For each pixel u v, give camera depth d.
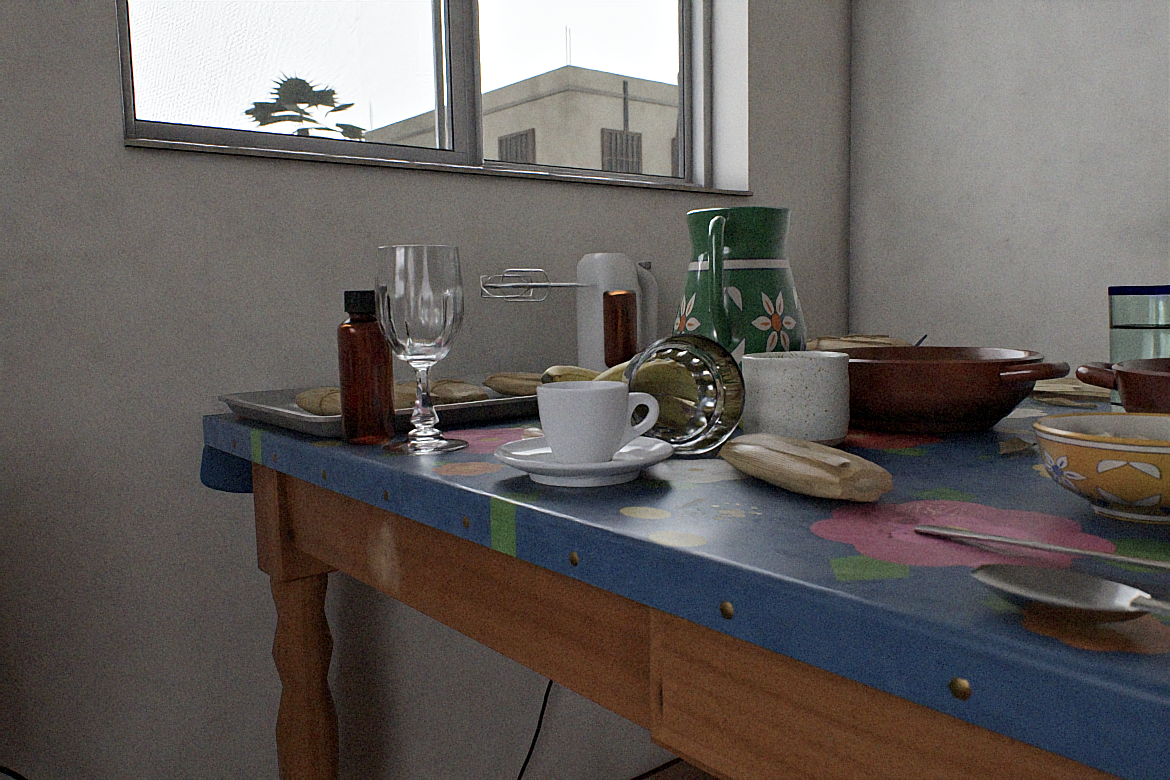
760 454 0.563
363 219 1.149
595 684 0.566
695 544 0.438
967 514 0.486
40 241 0.930
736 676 0.444
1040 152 1.498
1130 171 1.397
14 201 0.913
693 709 0.469
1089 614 0.310
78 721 0.982
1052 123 1.479
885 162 1.719
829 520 0.479
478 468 0.646
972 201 1.594
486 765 1.325
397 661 1.222
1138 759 0.278
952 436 0.745
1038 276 1.516
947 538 0.440
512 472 0.629
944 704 0.327
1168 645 0.303
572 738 1.426
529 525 0.522
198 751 1.064
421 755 1.255
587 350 1.257
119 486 0.992
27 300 0.926
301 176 1.095
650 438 0.642
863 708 0.388
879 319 1.756
